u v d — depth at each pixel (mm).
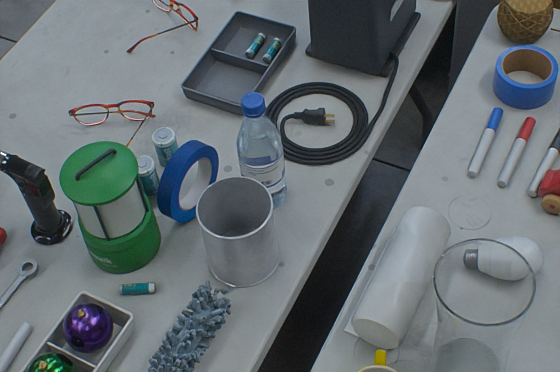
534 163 1330
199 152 1249
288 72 1485
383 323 1107
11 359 1179
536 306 1182
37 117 1462
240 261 1182
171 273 1255
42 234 1301
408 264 1154
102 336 1147
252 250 1171
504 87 1384
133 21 1592
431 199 1303
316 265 2123
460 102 1416
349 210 2216
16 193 1365
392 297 1125
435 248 1181
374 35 1383
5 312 1235
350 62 1446
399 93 1439
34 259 1287
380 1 1352
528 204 1285
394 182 2260
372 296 1132
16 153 1416
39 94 1494
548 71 1406
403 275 1144
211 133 1413
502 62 1397
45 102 1482
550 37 1492
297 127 1408
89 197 1129
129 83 1495
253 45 1505
